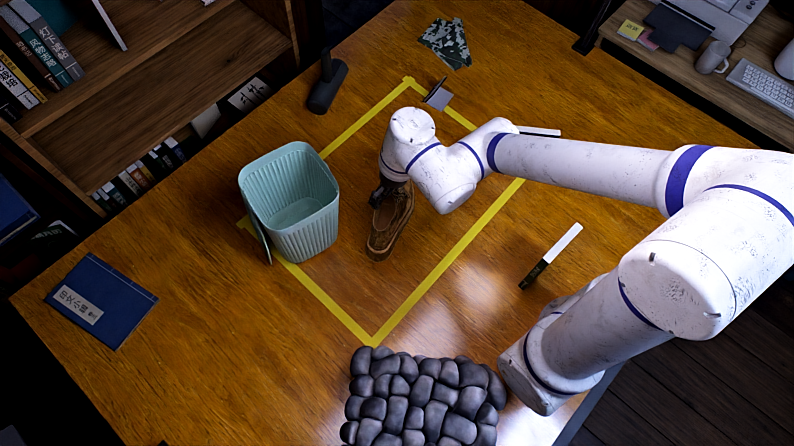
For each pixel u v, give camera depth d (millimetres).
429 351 1325
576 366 879
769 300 2290
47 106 1281
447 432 1103
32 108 1277
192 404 1256
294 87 1684
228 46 1784
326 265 1419
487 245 1457
